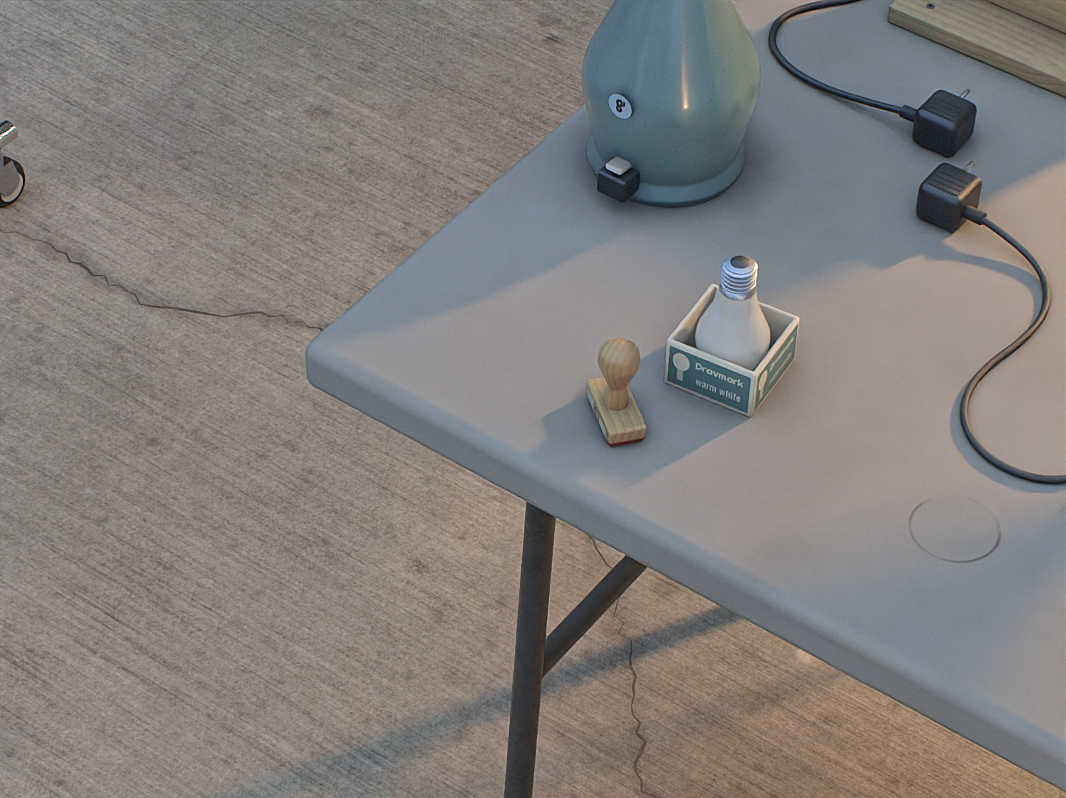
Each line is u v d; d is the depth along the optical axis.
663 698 2.922
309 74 3.633
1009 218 2.326
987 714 1.963
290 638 2.966
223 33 3.688
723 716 2.907
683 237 2.299
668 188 2.313
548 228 2.303
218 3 3.732
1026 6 2.478
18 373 3.234
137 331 3.288
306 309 3.322
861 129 2.402
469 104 3.599
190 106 3.581
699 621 2.997
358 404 2.197
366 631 2.976
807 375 2.189
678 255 2.283
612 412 2.130
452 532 3.078
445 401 2.159
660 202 2.317
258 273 3.364
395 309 2.230
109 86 3.604
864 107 2.423
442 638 2.972
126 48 3.660
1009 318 2.241
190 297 3.332
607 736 2.885
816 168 2.364
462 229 2.299
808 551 2.059
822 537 2.069
